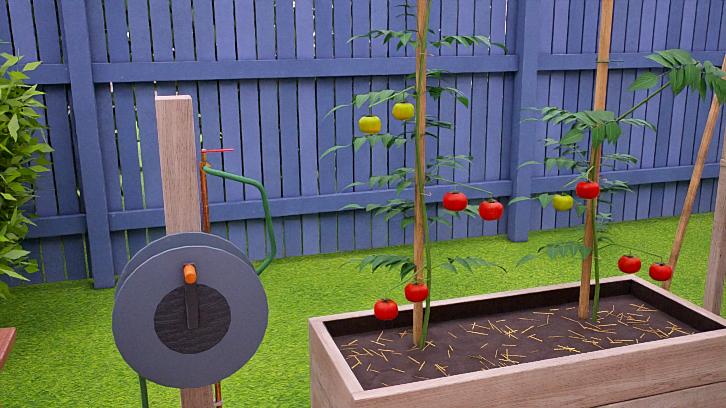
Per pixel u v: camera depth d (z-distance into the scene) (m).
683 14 4.361
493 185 4.175
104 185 3.487
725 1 4.437
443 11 3.859
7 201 3.020
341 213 3.961
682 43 4.412
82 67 3.263
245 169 3.725
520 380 1.717
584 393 1.793
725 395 1.960
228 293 1.659
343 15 3.690
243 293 1.671
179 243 1.718
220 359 1.694
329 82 3.754
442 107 3.998
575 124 1.989
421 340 1.956
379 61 3.764
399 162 3.997
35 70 3.250
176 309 1.628
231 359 1.703
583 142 4.358
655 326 2.095
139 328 1.612
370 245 4.068
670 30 4.359
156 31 3.419
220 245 1.752
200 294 1.638
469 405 1.686
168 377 1.663
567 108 4.262
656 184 4.620
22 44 3.249
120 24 3.360
